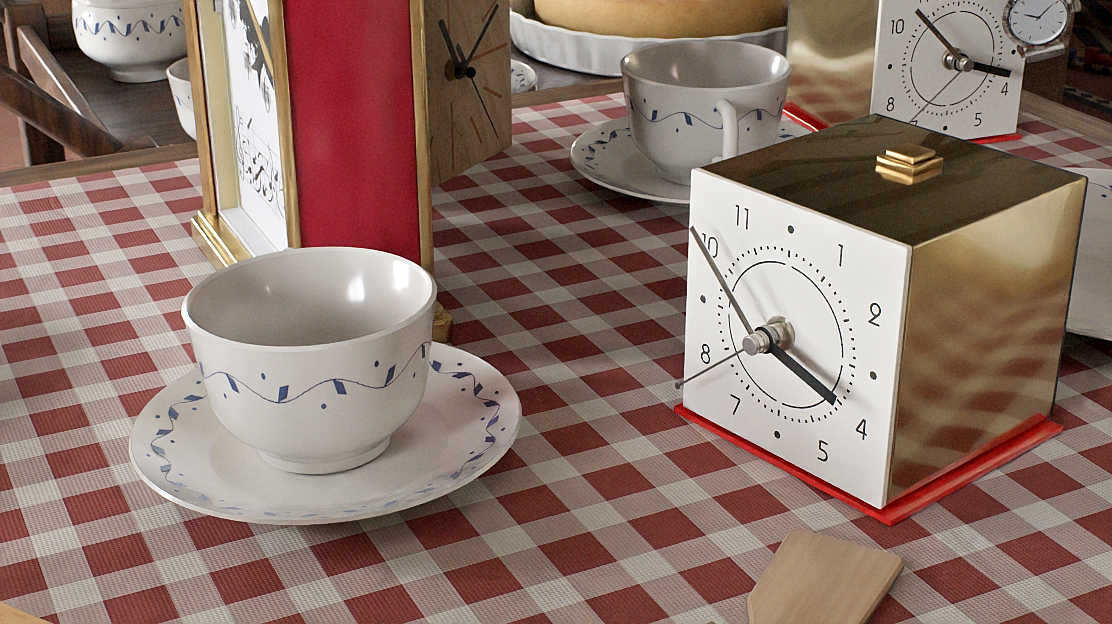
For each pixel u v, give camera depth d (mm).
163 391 582
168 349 652
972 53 855
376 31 597
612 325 671
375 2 592
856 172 549
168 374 631
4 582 500
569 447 576
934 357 517
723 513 535
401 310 571
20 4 1294
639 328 668
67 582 500
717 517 533
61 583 499
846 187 535
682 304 690
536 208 797
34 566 508
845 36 862
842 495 539
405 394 532
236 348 505
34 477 559
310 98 596
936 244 496
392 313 575
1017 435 576
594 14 1258
